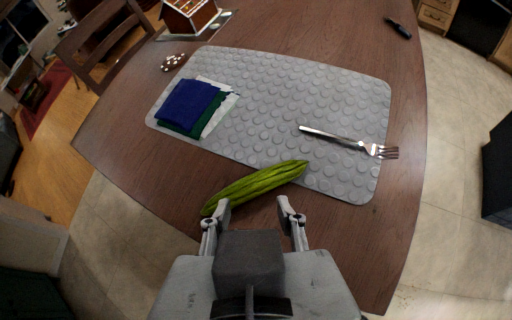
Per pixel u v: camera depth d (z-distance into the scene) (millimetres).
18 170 1786
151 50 620
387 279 248
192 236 335
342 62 444
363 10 536
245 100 436
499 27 810
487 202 737
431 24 1367
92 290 982
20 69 2738
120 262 1057
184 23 562
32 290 657
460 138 998
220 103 436
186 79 489
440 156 990
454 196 871
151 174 403
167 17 557
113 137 474
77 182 1402
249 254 88
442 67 1260
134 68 593
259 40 526
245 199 318
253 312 70
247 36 544
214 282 79
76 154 1549
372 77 409
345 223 302
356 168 334
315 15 547
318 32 506
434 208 881
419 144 329
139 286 977
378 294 241
